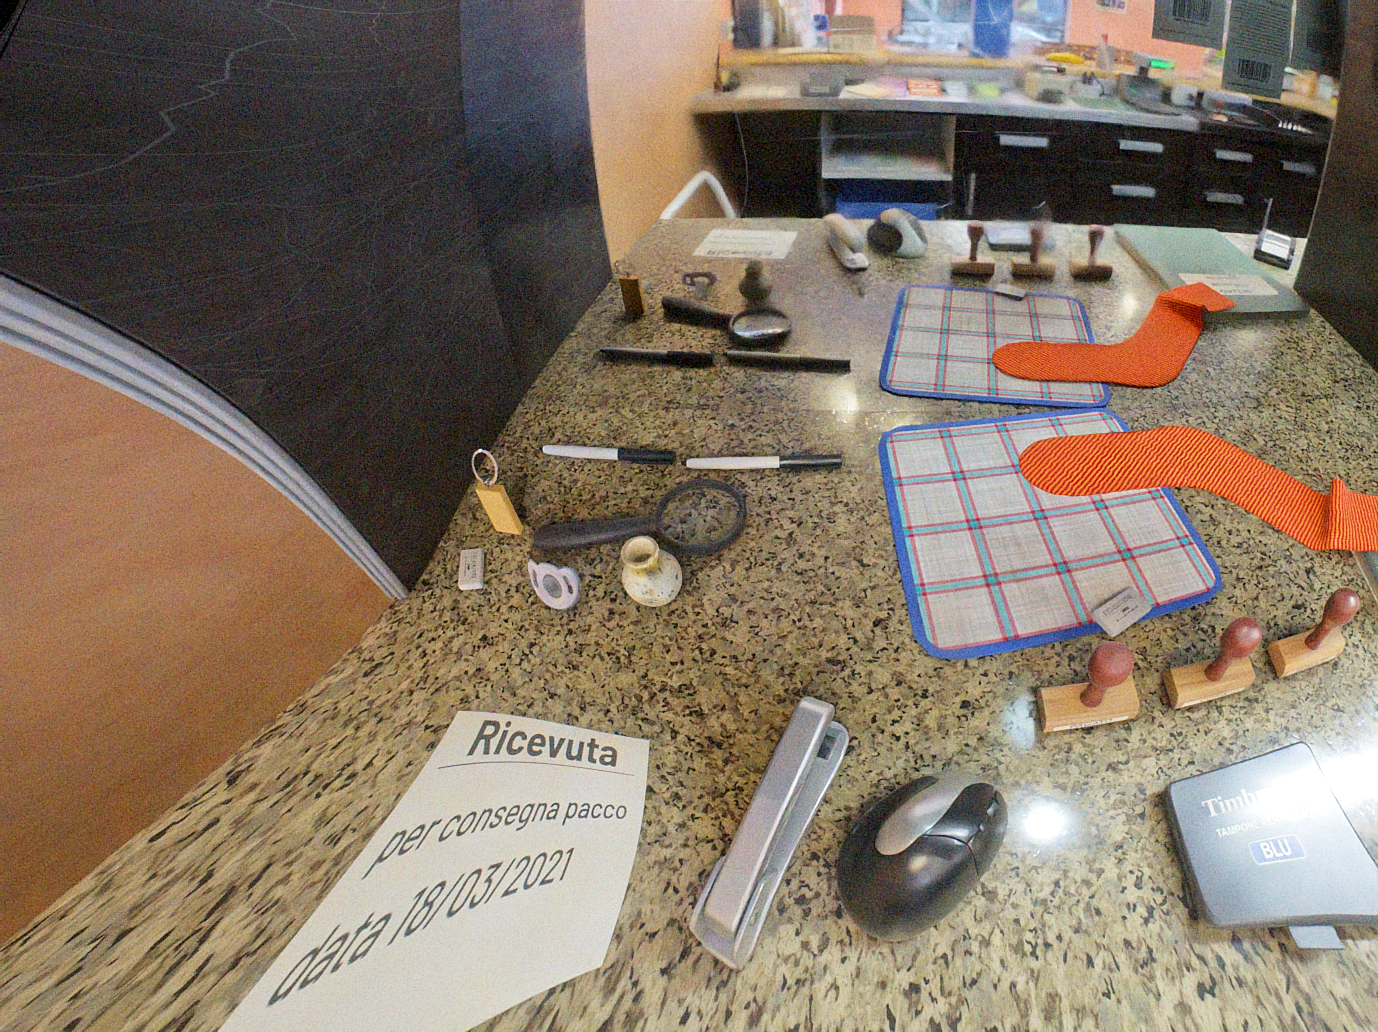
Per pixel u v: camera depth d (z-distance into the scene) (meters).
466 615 0.321
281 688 0.411
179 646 0.364
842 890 0.205
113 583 0.340
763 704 0.324
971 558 0.443
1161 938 0.202
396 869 0.211
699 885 0.210
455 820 0.221
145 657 0.355
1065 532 0.468
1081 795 0.272
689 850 0.223
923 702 0.337
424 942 0.197
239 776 0.241
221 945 0.205
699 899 0.188
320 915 0.205
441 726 0.253
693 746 0.286
